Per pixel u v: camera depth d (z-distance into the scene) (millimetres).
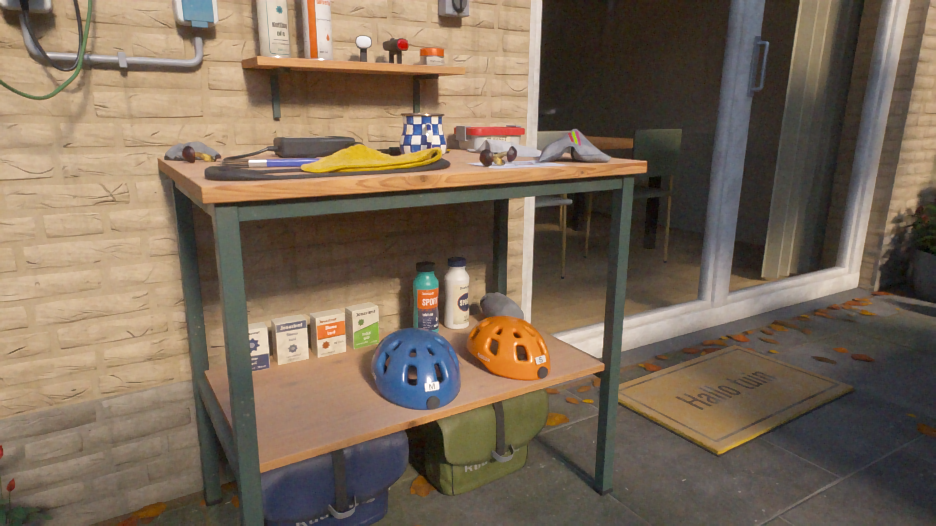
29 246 1290
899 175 3236
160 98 1354
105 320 1394
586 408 2041
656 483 1642
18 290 1296
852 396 2157
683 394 2109
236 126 1449
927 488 1649
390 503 1547
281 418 1238
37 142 1259
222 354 1549
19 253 1284
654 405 2028
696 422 1923
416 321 1677
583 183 1324
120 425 1456
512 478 1655
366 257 1703
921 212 3316
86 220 1332
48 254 1309
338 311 1558
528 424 1618
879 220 3304
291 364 1493
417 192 1112
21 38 1212
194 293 1406
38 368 1346
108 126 1316
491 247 1924
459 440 1495
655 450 1798
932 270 3151
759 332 2754
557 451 1785
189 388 1524
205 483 1519
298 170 1091
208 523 1477
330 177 1020
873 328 2823
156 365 1469
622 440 1849
